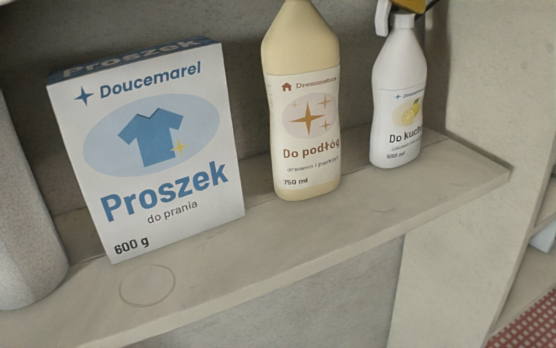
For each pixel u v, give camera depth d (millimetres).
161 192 413
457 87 608
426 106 689
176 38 487
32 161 468
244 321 785
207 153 421
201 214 450
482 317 689
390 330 1040
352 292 908
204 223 458
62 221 497
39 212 370
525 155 522
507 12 477
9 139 327
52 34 416
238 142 597
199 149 414
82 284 395
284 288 792
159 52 365
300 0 393
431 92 667
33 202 361
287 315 838
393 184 517
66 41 427
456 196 482
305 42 404
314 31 404
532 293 787
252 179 555
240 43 529
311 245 428
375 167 557
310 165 477
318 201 498
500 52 511
